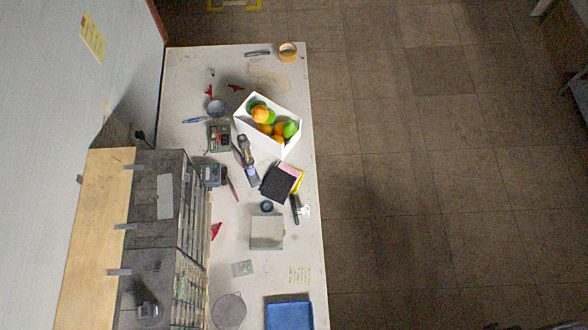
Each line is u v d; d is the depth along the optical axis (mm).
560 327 1271
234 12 3156
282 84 1930
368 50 2981
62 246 1056
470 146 2623
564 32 2792
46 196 997
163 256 1071
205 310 1405
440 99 2785
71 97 1137
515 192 2482
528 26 3065
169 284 1039
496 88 2821
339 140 2650
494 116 2722
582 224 2392
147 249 1080
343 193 2486
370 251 2328
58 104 1070
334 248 2337
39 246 960
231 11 3161
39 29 1005
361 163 2575
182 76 1960
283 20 3116
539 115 2722
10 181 871
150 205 1134
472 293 2224
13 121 891
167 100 1900
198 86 1934
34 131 962
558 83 2834
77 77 1177
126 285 1039
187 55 2017
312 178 1719
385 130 2681
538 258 2306
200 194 1427
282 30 3072
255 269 1553
